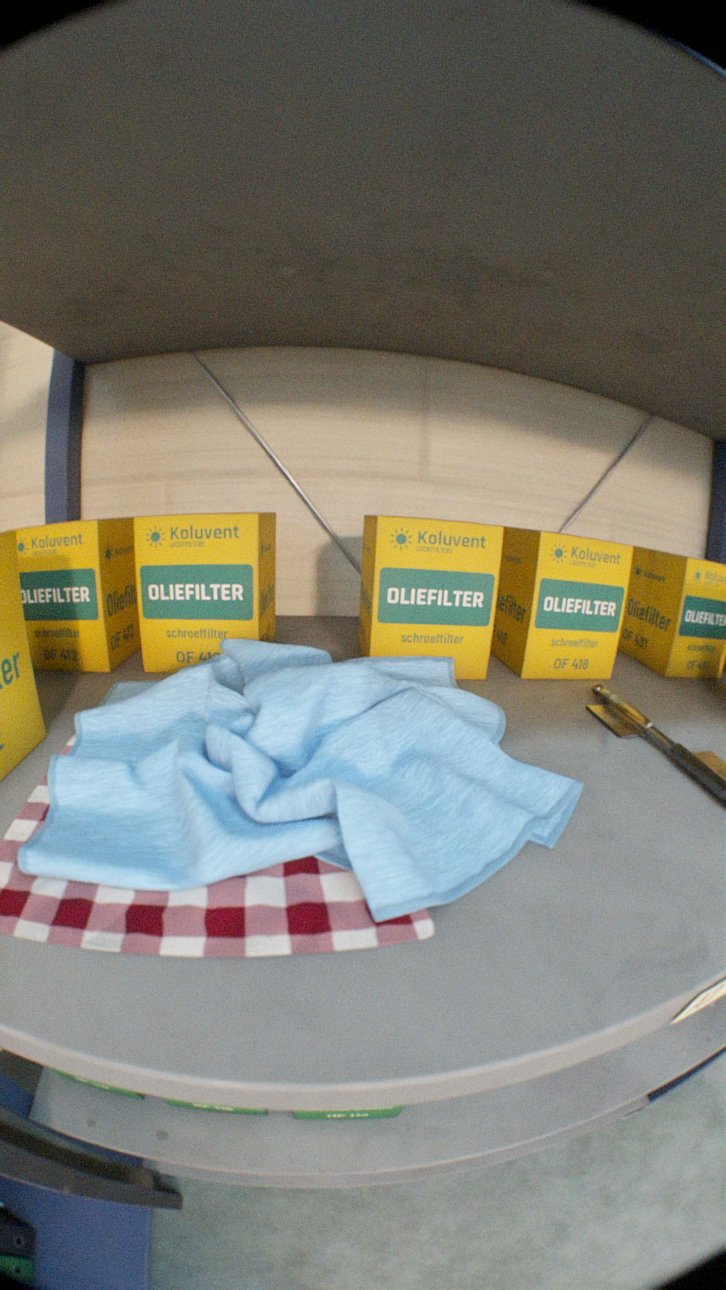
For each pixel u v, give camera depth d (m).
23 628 0.205
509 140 0.086
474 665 0.349
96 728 0.231
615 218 0.122
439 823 0.182
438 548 0.317
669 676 0.374
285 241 0.207
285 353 0.441
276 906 0.136
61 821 0.158
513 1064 0.079
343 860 0.158
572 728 0.272
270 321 0.352
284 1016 0.096
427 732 0.240
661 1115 0.379
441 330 0.358
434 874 0.151
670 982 0.091
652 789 0.199
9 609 0.190
